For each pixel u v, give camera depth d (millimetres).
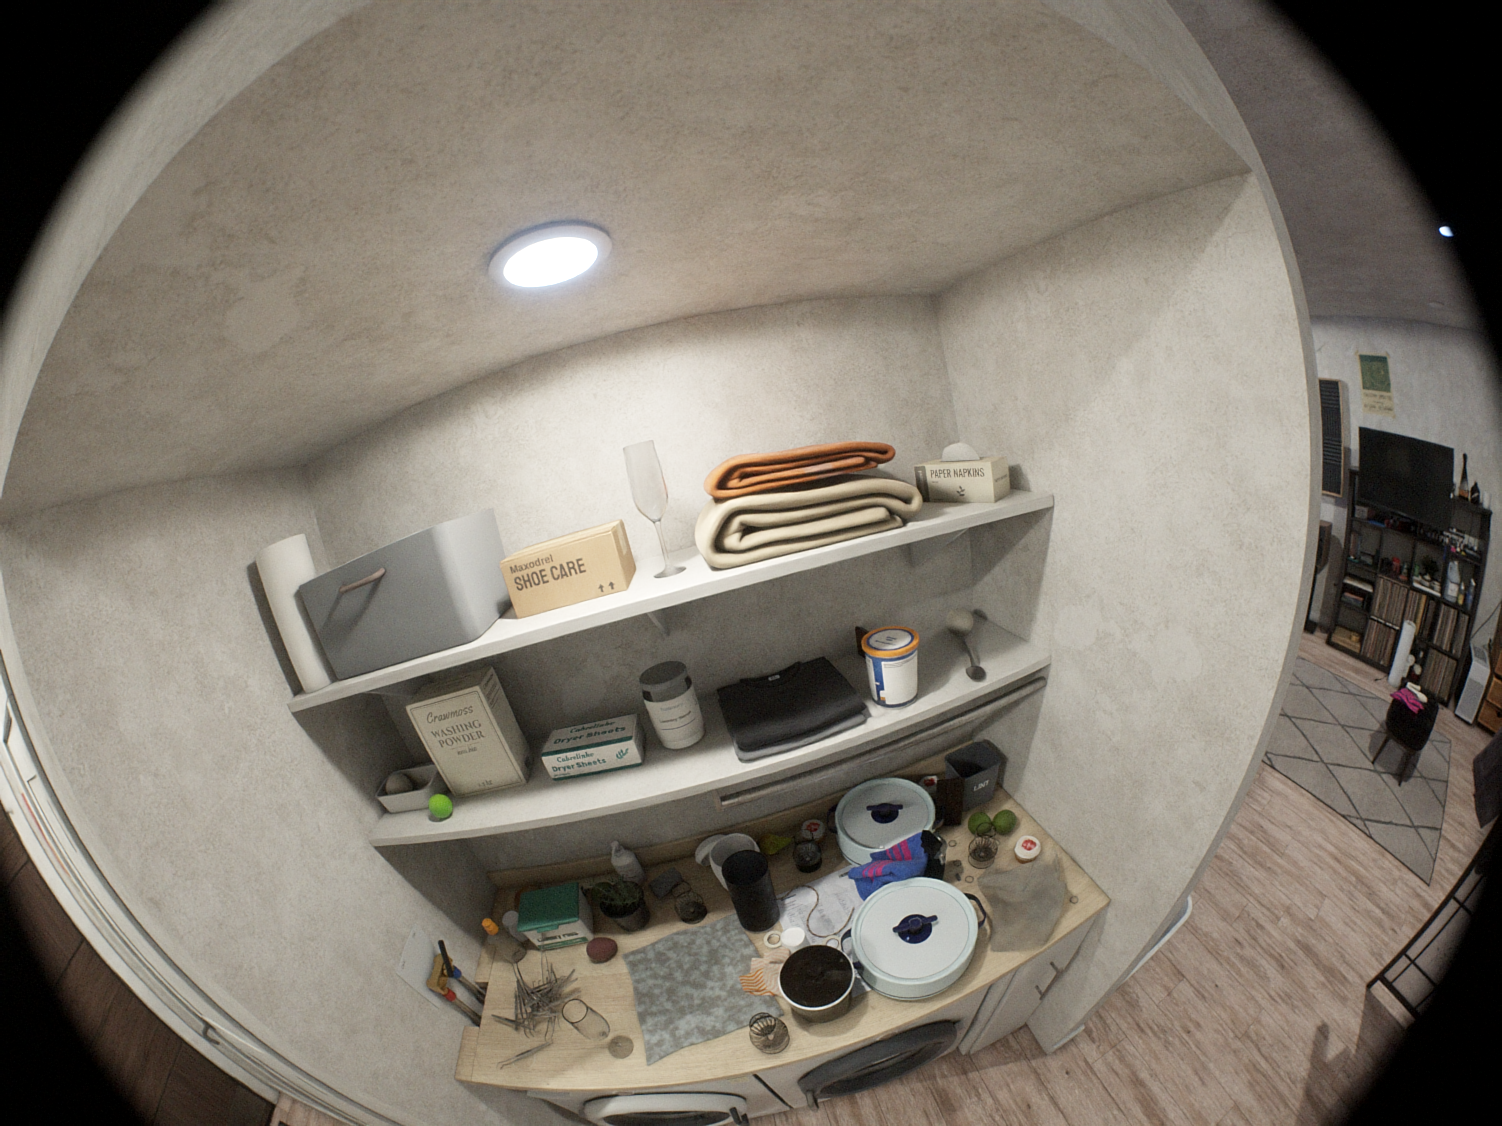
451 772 772
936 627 1084
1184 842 466
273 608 527
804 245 537
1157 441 455
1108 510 595
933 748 1218
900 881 835
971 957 648
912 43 138
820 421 904
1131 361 448
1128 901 591
